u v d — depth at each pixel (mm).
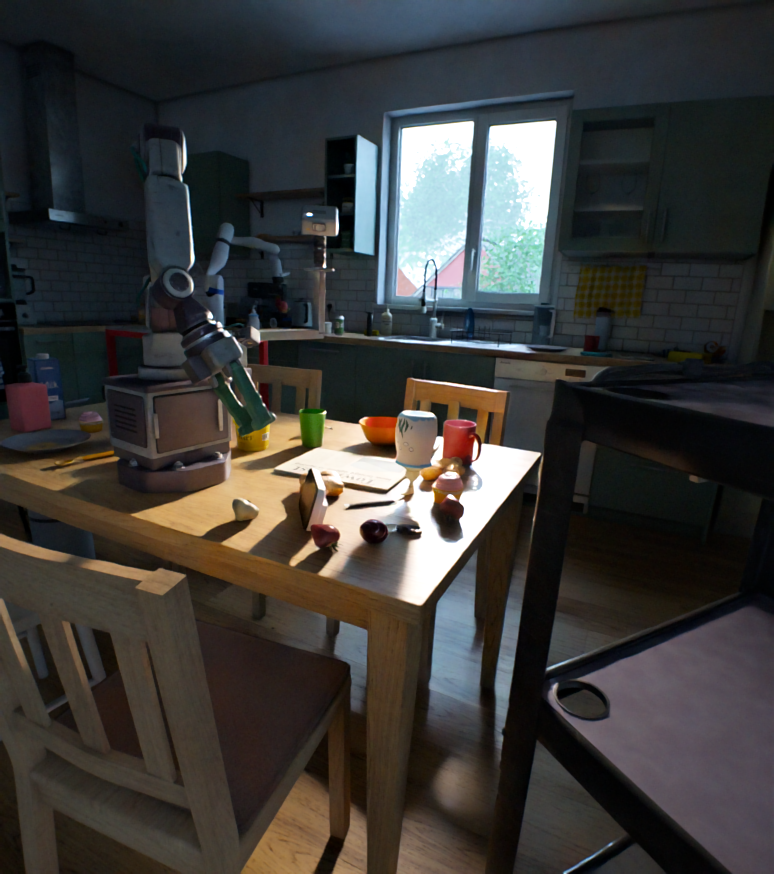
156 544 981
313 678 955
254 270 4208
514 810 665
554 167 3166
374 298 3795
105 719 831
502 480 1184
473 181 3421
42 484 1036
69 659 603
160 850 698
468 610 1987
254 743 805
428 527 918
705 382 647
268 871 1024
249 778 743
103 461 1196
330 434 1527
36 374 1495
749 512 2666
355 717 1444
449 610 1983
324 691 927
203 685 555
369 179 3480
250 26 3019
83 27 3037
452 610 1983
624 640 733
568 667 675
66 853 1028
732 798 494
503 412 1712
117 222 3661
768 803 488
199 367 718
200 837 634
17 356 3082
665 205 2584
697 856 433
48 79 3277
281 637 1780
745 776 520
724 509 2710
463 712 1477
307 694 916
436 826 1136
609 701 624
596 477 2789
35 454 1223
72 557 537
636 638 739
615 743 562
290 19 2930
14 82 3306
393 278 3834
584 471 2810
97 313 4132
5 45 3214
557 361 2731
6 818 1088
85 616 535
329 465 1213
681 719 598
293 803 1177
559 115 3087
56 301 3820
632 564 2397
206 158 3773
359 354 3270
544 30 2924
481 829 1132
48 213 3228
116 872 1000
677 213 2569
